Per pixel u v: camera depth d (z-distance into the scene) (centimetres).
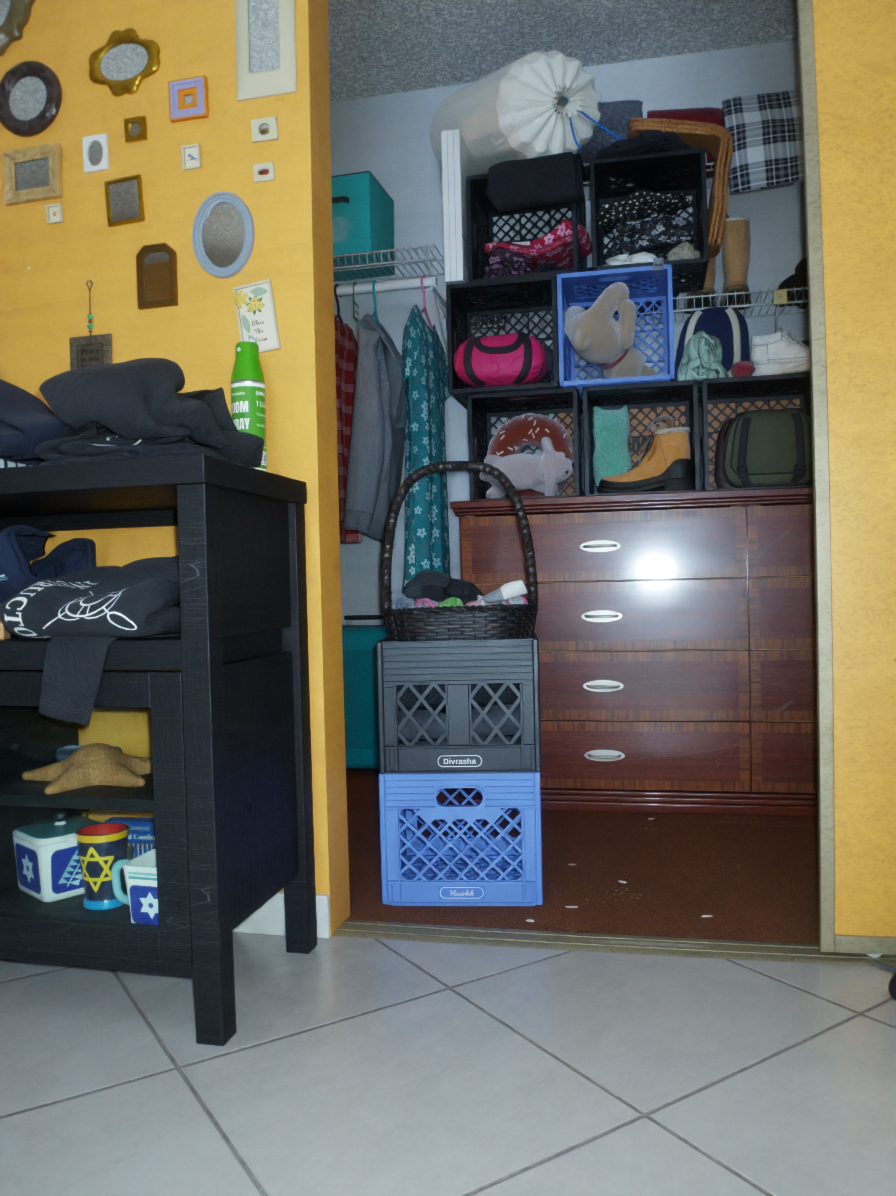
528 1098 117.6
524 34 303.4
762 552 253.5
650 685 260.9
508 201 266.4
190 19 176.9
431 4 285.8
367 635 314.7
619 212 270.8
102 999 148.8
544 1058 127.6
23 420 147.2
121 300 181.3
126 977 157.3
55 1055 130.5
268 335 174.1
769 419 258.3
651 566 260.1
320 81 177.8
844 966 154.2
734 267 286.1
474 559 271.2
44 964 163.1
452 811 188.6
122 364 140.0
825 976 150.7
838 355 155.2
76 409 133.6
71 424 135.8
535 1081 121.6
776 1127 109.1
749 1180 99.4
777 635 253.1
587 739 265.1
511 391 275.8
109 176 181.4
